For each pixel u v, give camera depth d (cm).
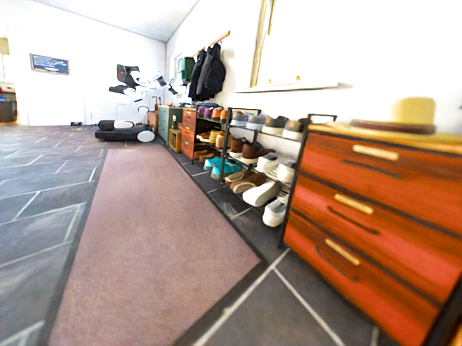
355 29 62.1
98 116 287.1
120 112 307.3
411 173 31.2
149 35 299.8
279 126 63.8
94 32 258.2
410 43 50.2
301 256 50.9
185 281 44.8
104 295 40.2
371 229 36.4
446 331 27.9
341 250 41.4
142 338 33.4
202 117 118.5
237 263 51.1
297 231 52.0
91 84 270.7
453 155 27.2
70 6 222.2
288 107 87.7
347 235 40.3
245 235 63.1
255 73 120.1
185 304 39.6
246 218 72.9
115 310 37.5
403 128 34.7
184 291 42.4
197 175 113.5
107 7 217.6
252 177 88.7
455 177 27.1
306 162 49.2
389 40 54.2
